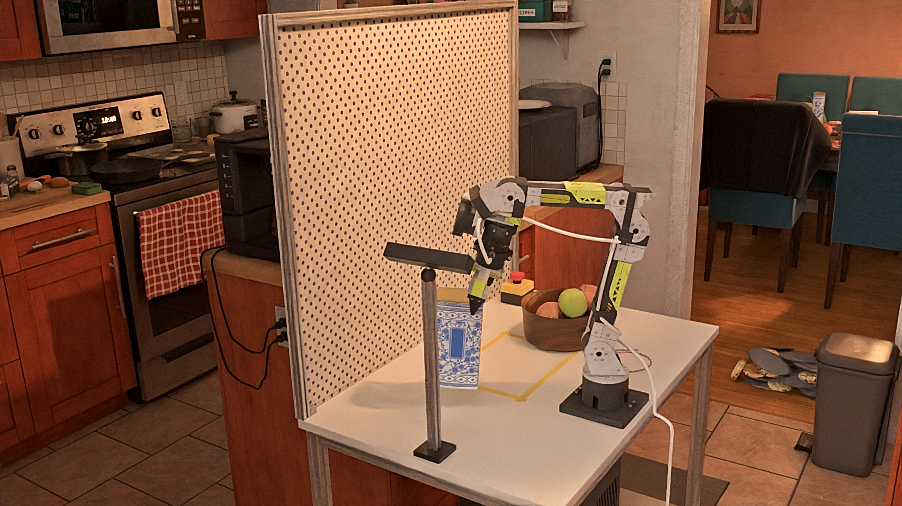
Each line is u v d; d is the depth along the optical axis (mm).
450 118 2018
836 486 2741
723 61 5939
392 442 1613
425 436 1631
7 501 2778
